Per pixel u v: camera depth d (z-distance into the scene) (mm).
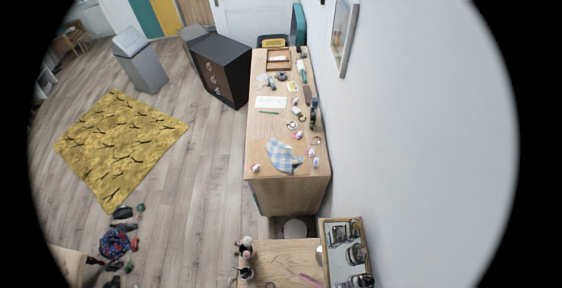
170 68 3186
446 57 294
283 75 1545
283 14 2323
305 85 1438
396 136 471
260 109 1393
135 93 2926
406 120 426
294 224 1546
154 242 1783
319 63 1357
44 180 2208
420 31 349
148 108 2706
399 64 435
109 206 1978
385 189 536
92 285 1573
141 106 2742
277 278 944
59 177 2220
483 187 239
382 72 517
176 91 2867
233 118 2519
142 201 2006
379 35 512
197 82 2938
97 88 3100
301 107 1379
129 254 1730
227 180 2076
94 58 3664
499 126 211
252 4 2219
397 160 471
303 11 1931
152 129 2498
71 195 2079
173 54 3405
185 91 2852
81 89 3143
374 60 557
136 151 2335
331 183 1183
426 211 366
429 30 324
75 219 1924
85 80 3276
